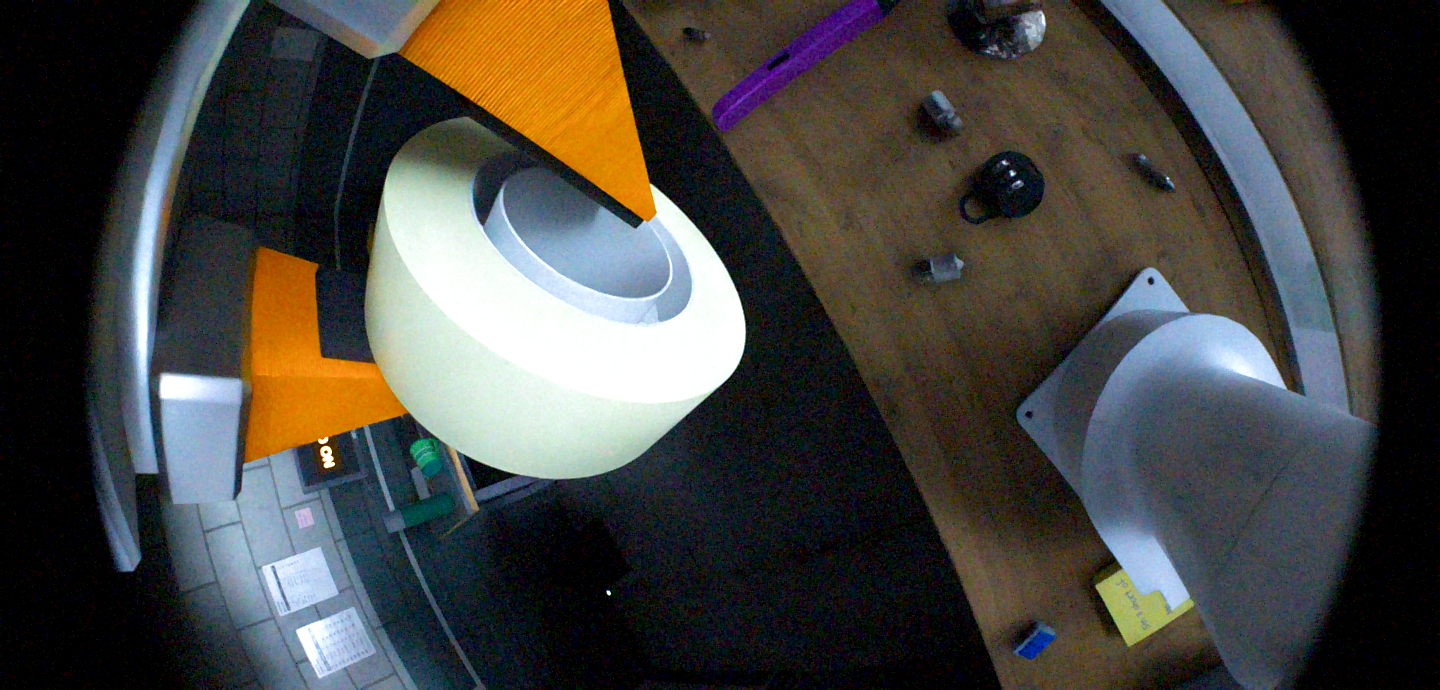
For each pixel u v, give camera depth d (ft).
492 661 4.566
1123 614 0.571
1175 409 0.332
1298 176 0.266
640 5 1.041
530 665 4.952
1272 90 0.251
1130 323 0.492
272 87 2.598
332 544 3.637
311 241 4.787
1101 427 0.456
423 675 3.700
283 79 2.656
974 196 0.709
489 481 6.074
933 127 0.722
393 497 4.682
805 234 0.908
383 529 4.346
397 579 4.164
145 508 1.399
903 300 0.820
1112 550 0.449
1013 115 0.630
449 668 4.037
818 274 0.908
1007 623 0.760
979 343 0.751
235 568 2.318
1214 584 0.171
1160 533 0.305
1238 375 0.268
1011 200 0.646
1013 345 0.714
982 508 0.781
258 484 3.051
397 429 5.023
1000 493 0.757
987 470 0.769
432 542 4.851
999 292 0.715
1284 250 0.319
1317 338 0.282
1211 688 0.370
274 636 2.360
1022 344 0.704
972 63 0.646
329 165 4.431
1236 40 0.271
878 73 0.753
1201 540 0.209
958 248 0.745
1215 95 0.345
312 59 2.795
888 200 0.801
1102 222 0.579
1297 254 0.297
